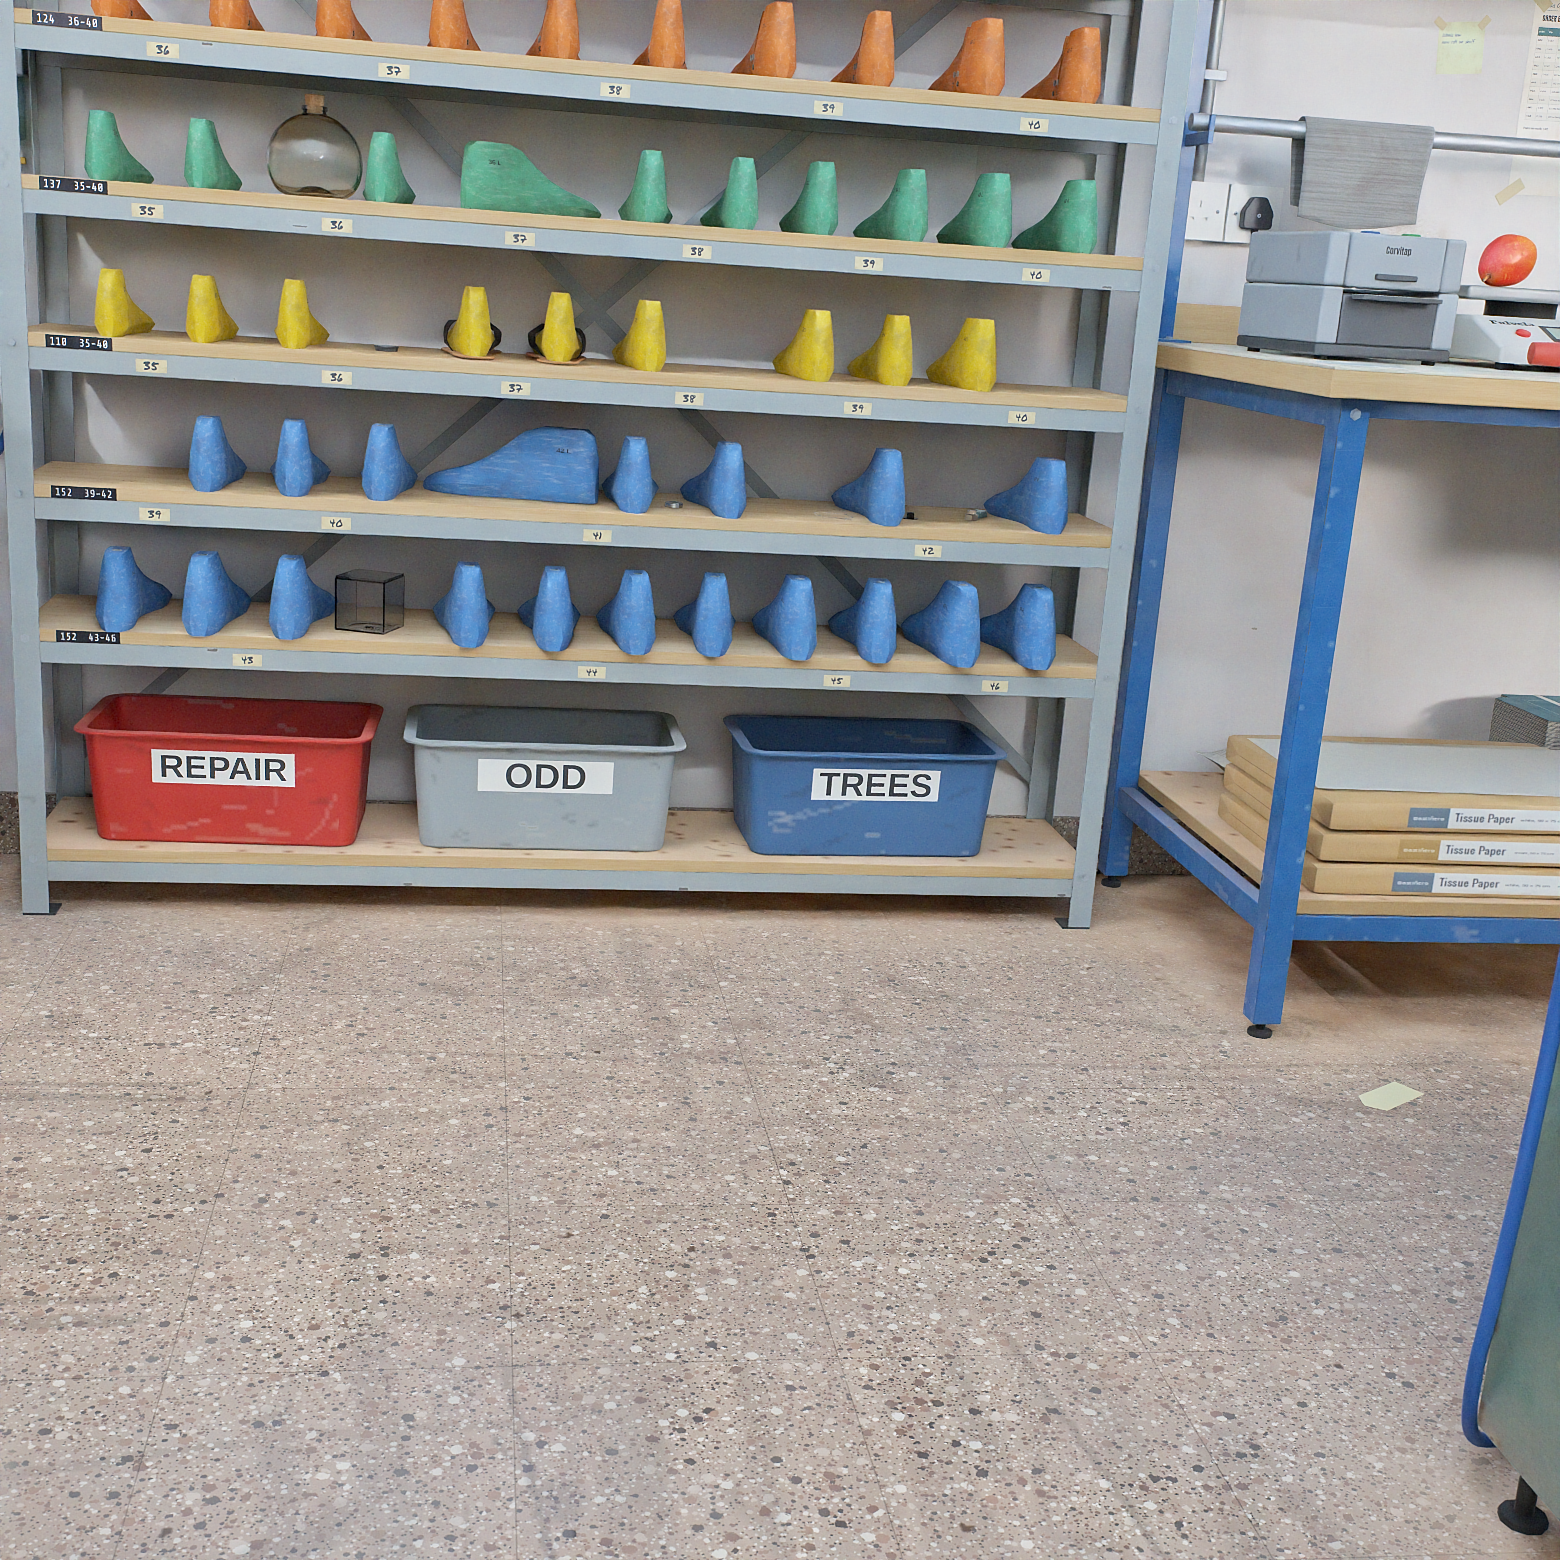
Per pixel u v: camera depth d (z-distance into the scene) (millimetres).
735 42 2876
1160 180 2725
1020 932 2986
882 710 3189
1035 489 2854
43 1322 1755
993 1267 1964
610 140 2887
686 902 3018
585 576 3057
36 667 2678
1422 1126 2379
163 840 2812
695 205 2930
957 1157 2204
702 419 2999
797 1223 2026
